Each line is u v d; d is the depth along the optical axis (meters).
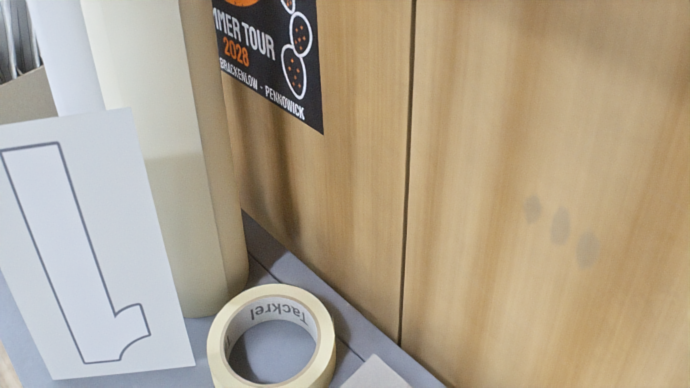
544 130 0.315
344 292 0.556
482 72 0.332
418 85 0.375
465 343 0.444
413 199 0.424
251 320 0.489
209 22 0.399
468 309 0.426
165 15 0.360
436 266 0.434
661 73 0.252
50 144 0.341
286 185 0.559
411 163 0.410
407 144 0.408
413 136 0.398
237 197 0.491
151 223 0.383
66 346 0.434
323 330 0.458
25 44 0.610
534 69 0.305
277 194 0.580
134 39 0.361
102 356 0.445
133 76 0.376
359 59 0.408
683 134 0.254
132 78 0.376
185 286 0.480
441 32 0.343
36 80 0.581
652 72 0.255
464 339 0.443
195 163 0.423
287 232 0.596
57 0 0.438
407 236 0.447
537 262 0.356
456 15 0.330
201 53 0.395
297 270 0.538
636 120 0.270
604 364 0.345
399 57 0.378
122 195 0.368
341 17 0.405
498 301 0.397
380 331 0.487
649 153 0.271
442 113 0.369
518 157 0.336
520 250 0.363
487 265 0.392
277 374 0.458
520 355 0.401
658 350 0.309
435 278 0.441
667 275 0.288
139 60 0.369
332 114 0.458
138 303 0.420
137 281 0.409
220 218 0.464
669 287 0.290
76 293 0.407
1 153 0.338
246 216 0.592
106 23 0.357
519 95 0.319
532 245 0.354
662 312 0.299
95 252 0.390
